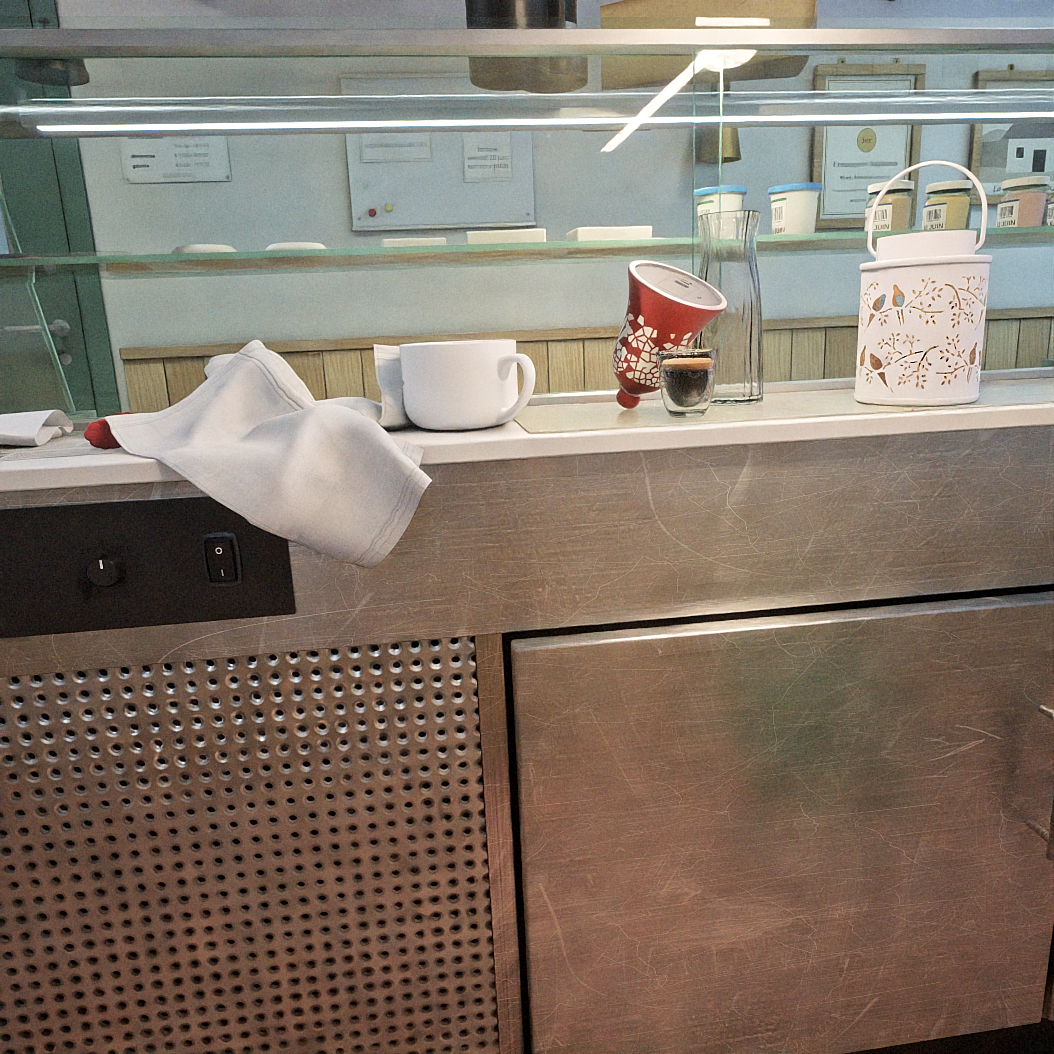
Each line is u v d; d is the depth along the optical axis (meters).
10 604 0.741
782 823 0.875
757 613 1.707
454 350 0.768
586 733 0.819
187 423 0.780
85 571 0.743
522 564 0.801
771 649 0.825
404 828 0.867
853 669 0.843
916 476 0.835
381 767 0.847
